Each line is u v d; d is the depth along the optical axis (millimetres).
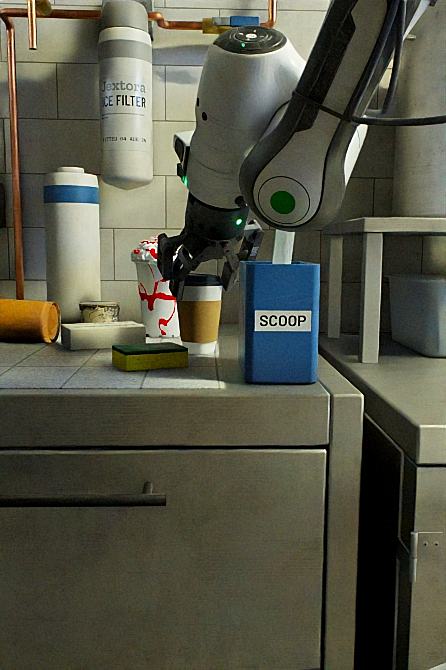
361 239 1278
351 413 670
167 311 1030
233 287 1281
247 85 629
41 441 663
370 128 1251
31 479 666
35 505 624
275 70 627
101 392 666
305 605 694
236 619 693
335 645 703
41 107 1225
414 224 921
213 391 675
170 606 689
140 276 1030
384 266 1286
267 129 630
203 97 659
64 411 659
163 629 692
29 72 1216
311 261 1280
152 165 1169
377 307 948
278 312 696
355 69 522
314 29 1223
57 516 672
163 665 697
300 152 570
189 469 670
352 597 697
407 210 1031
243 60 615
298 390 683
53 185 1085
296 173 578
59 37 1210
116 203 1252
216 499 675
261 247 1273
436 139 972
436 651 662
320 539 685
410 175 1020
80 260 1103
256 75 623
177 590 687
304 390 683
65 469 665
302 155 570
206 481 672
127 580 683
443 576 652
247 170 603
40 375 740
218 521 678
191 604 689
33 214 1250
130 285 1274
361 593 845
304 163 573
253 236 842
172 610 689
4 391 667
